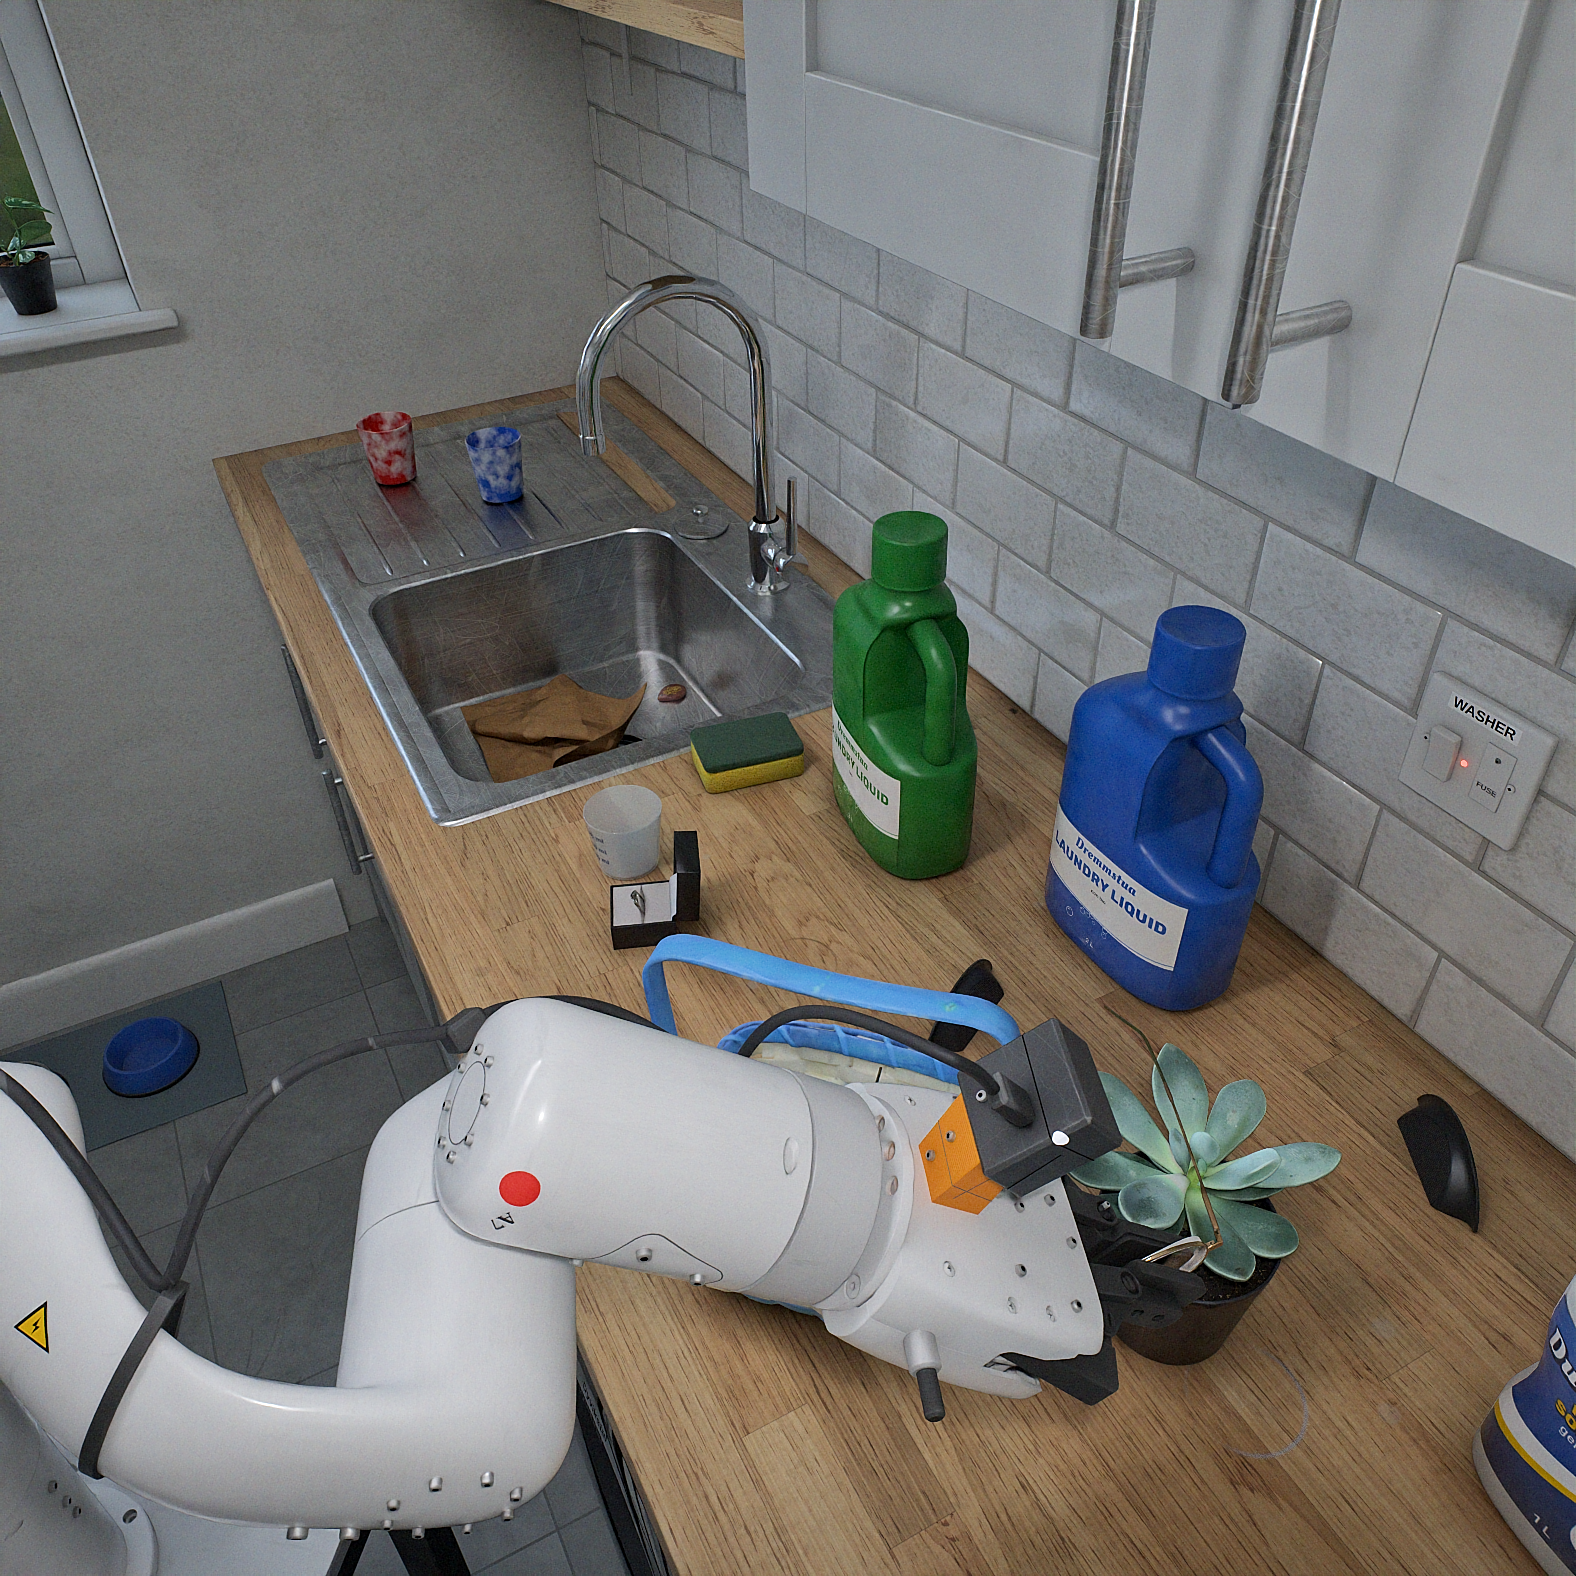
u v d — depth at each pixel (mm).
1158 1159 715
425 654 1559
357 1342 396
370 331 1832
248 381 1793
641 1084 389
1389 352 405
